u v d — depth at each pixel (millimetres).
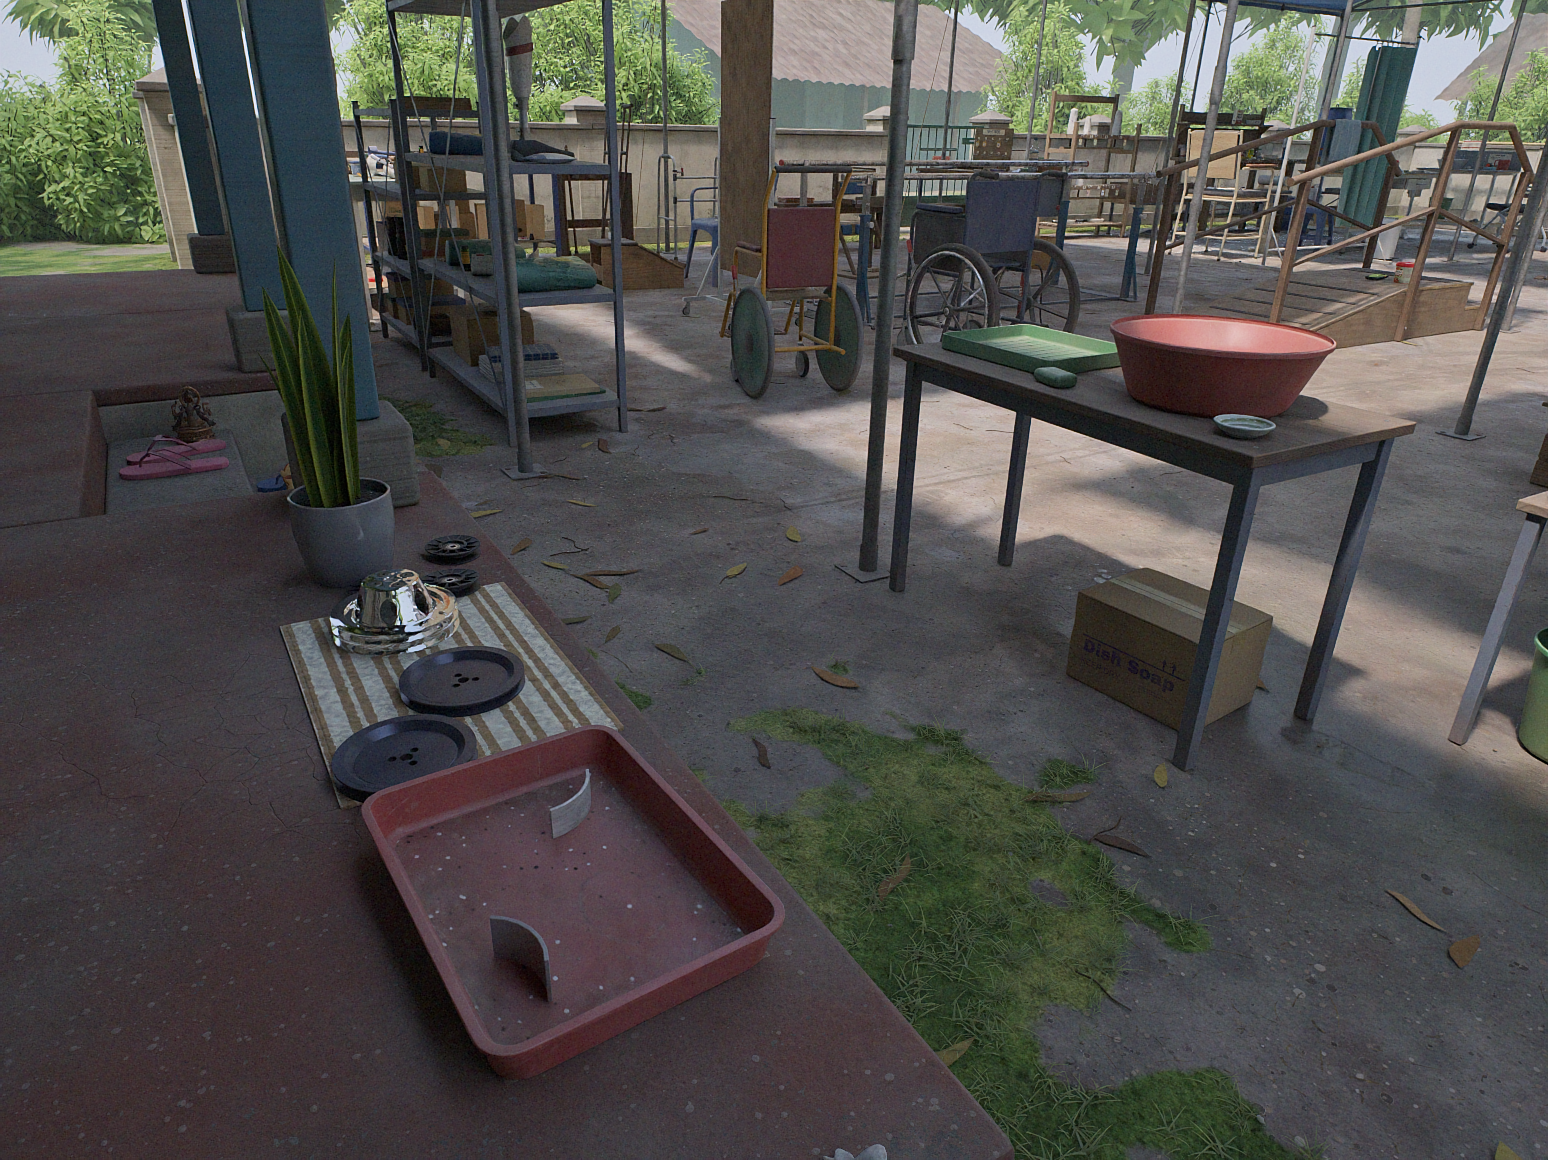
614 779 1094
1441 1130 1205
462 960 858
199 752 1137
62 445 2170
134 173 9144
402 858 975
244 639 1384
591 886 945
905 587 2600
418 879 949
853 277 7887
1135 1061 1285
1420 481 3503
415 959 863
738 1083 758
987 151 9625
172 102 4303
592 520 2994
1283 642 2362
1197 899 1560
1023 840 1669
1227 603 1733
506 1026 797
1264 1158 1167
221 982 836
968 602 2526
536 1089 750
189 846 991
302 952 868
